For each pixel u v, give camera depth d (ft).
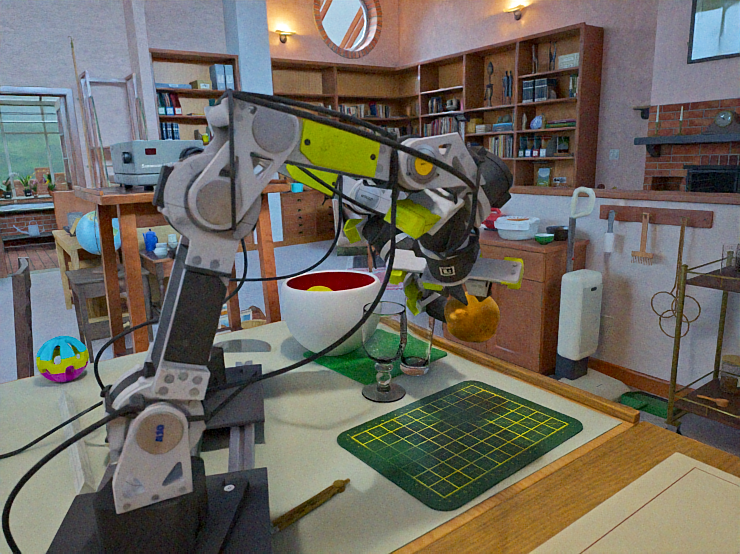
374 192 2.548
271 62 24.130
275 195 25.090
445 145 26.627
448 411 2.665
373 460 2.261
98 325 12.388
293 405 2.805
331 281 3.765
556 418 2.561
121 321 5.137
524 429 2.470
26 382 3.218
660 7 16.487
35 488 2.160
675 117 16.598
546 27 21.951
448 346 3.505
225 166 1.444
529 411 2.638
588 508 1.931
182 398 1.474
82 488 2.094
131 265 4.139
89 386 3.130
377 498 2.026
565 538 1.732
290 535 1.844
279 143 1.460
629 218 9.123
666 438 2.373
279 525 1.871
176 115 22.239
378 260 21.525
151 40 22.319
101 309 13.466
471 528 1.849
